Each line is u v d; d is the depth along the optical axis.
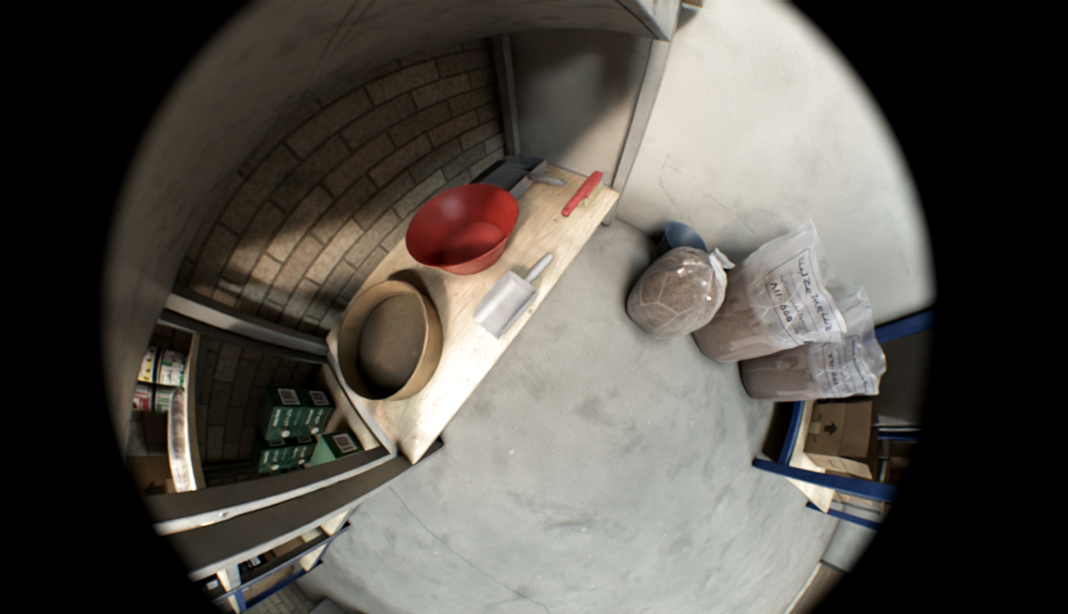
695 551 0.232
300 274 0.326
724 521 0.253
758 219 0.280
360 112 0.213
